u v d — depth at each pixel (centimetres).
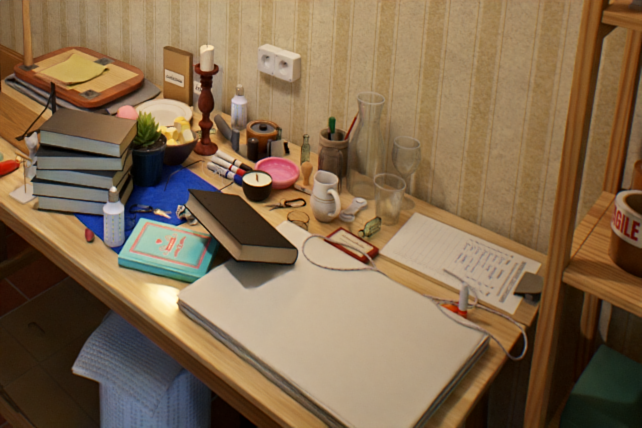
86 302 257.2
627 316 159.0
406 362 133.0
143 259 162.4
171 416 175.1
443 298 153.8
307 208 185.2
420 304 147.3
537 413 134.2
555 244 126.5
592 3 115.8
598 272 126.3
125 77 247.0
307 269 157.6
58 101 236.1
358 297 149.3
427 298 148.9
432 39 181.3
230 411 228.7
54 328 245.2
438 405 126.7
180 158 202.0
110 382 171.2
